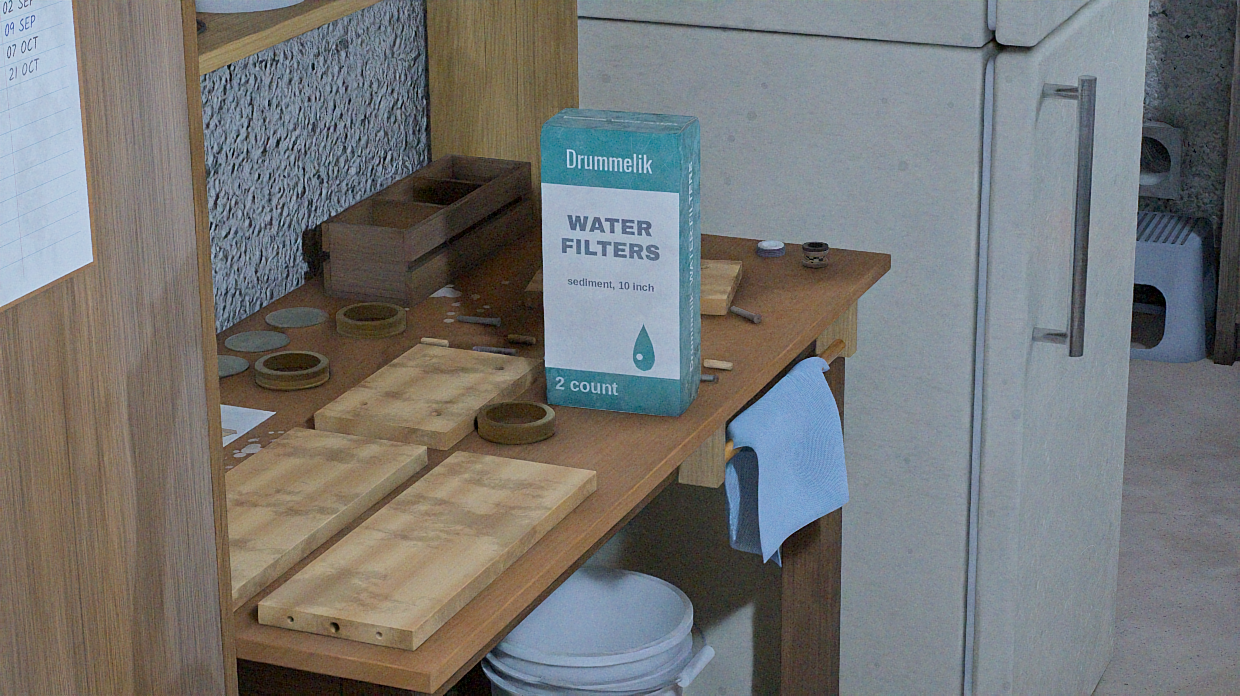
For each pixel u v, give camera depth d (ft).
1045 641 11.495
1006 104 10.223
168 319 6.249
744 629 11.385
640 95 10.813
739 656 11.436
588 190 8.365
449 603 7.089
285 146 9.761
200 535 6.501
